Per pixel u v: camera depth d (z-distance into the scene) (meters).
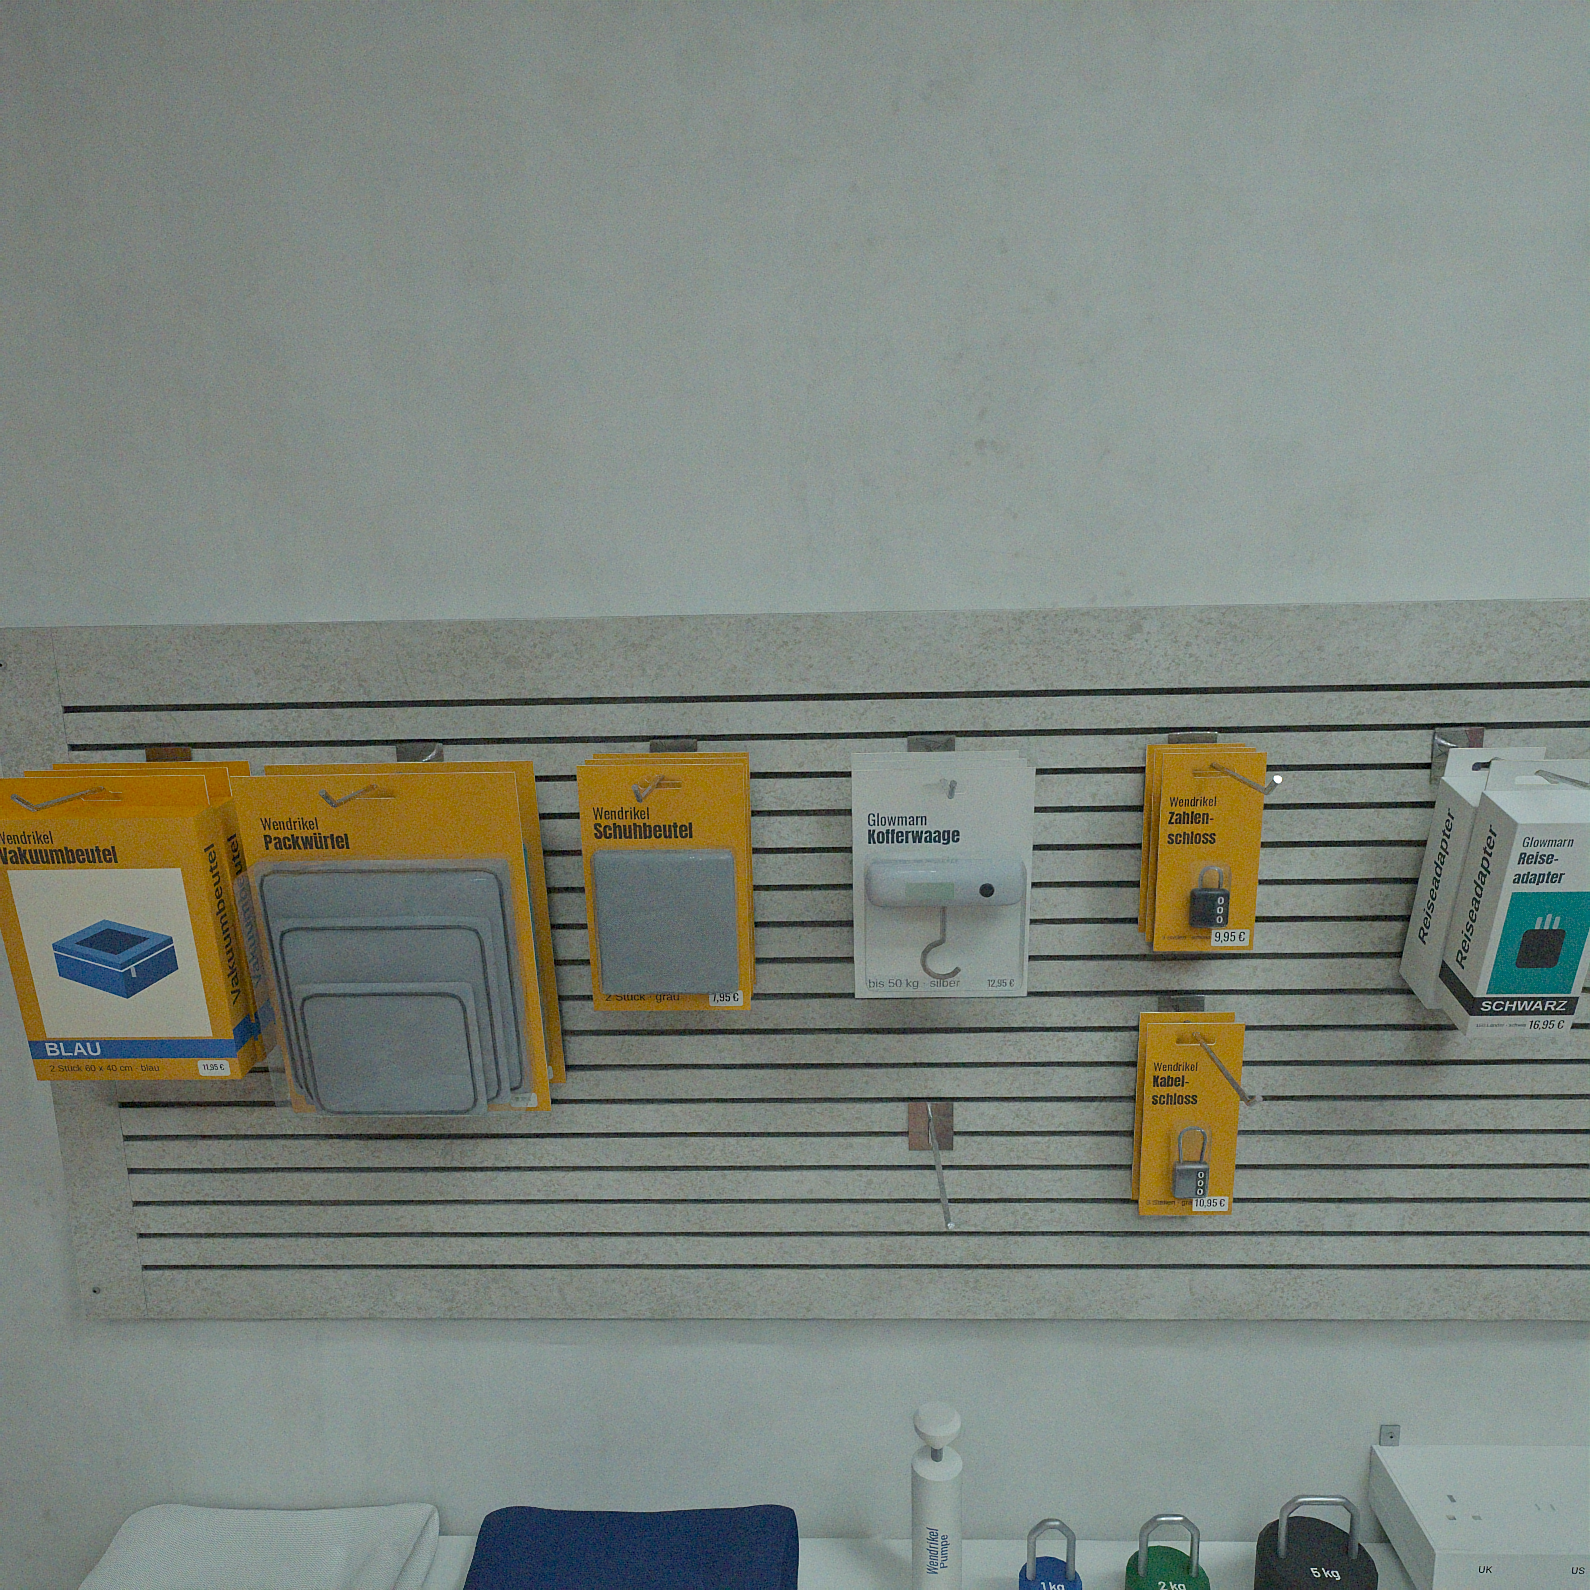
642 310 0.989
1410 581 1.013
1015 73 0.946
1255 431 0.993
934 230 0.970
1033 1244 1.112
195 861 0.932
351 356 1.004
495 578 1.036
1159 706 1.011
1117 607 1.011
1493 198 0.953
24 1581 1.256
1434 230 0.959
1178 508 1.007
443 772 0.986
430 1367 1.191
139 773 0.980
